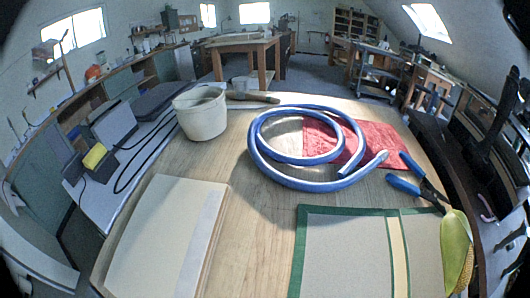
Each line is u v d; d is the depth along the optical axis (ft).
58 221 1.847
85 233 2.311
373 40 7.181
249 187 0.812
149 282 0.384
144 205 0.650
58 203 2.015
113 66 4.837
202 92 1.169
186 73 8.517
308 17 14.192
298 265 0.514
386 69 7.564
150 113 1.402
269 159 0.953
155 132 1.200
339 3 12.021
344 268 0.480
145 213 0.617
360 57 15.383
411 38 9.228
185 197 0.695
